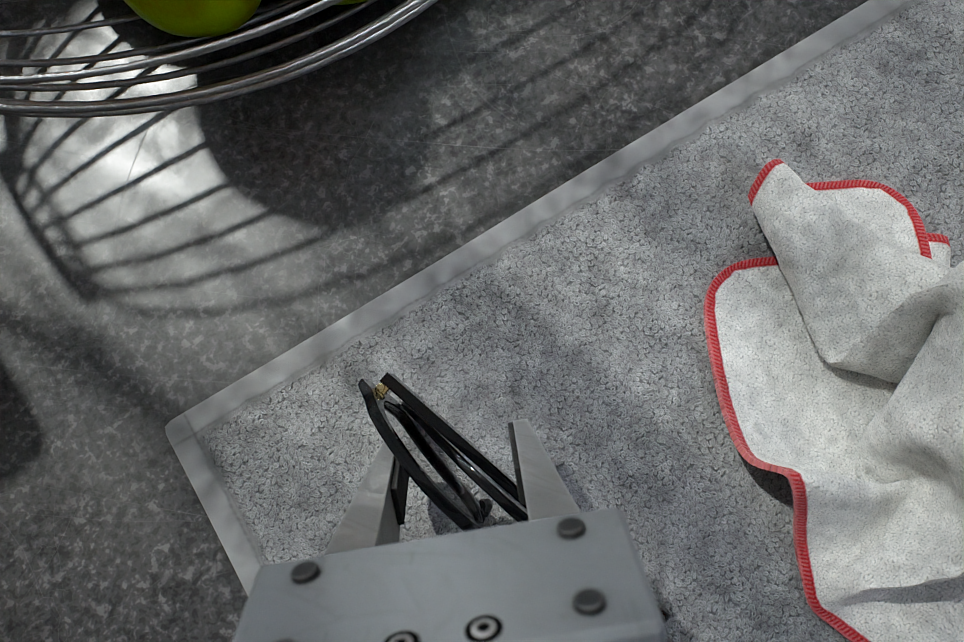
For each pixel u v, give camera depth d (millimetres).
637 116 331
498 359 310
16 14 347
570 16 341
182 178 332
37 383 317
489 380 309
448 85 336
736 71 334
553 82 335
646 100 333
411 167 330
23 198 332
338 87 337
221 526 301
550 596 153
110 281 324
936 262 295
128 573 303
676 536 296
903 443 271
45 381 317
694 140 325
